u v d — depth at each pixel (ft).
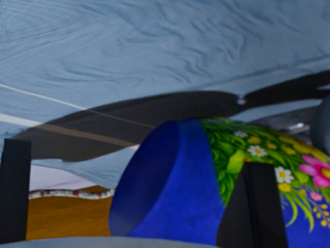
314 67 1.389
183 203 1.248
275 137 1.319
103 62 1.104
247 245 0.413
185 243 0.343
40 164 1.973
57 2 0.831
